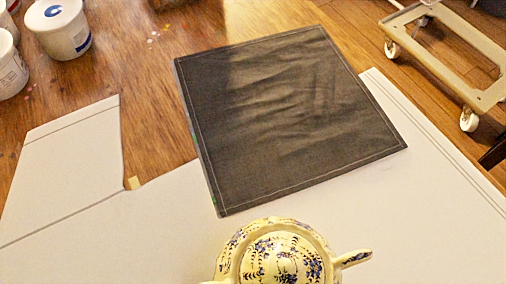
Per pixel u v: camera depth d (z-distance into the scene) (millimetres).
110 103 488
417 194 401
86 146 443
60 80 518
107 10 628
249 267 269
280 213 390
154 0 592
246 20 609
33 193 397
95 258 352
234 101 493
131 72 530
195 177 419
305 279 257
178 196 402
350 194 404
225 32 588
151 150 444
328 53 555
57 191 401
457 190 402
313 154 437
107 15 618
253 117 476
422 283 335
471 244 359
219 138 454
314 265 269
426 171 421
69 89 507
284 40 573
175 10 626
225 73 526
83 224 376
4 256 348
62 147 440
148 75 526
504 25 1821
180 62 540
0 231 366
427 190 404
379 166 427
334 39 580
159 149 445
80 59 547
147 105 490
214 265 352
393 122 470
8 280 333
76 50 539
